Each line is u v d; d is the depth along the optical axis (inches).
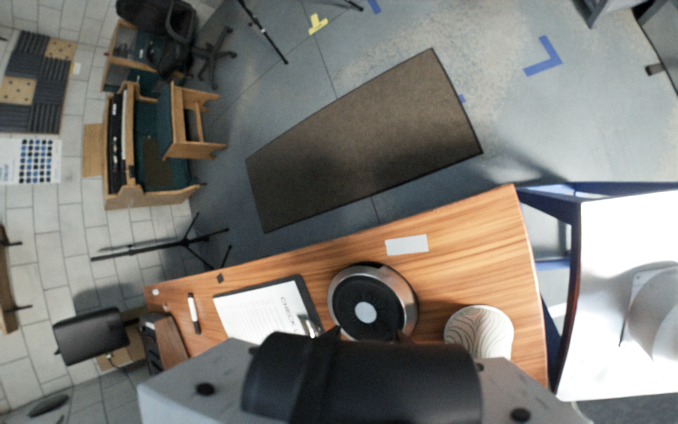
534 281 7.78
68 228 47.36
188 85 90.20
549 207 14.71
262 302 15.54
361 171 50.31
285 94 59.97
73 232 48.61
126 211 67.36
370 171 49.30
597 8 20.18
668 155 20.00
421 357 2.38
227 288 18.08
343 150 52.12
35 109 39.69
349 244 11.93
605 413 23.26
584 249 9.05
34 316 30.64
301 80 57.09
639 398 19.75
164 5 47.52
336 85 52.16
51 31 41.27
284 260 14.29
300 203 59.03
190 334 24.64
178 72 79.67
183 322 25.33
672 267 5.89
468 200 9.06
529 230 35.11
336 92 52.28
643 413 18.50
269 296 15.08
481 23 35.48
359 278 10.77
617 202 7.99
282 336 2.76
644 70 20.53
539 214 34.11
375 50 46.82
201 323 22.07
